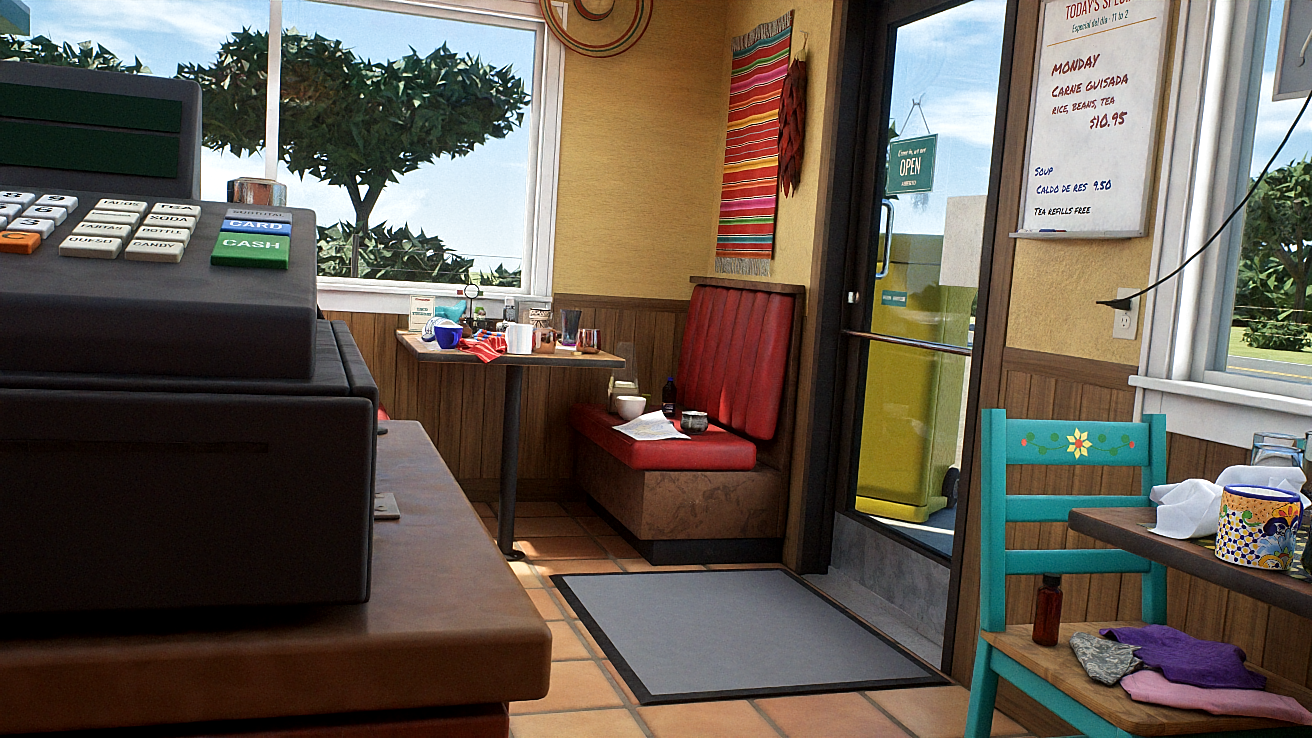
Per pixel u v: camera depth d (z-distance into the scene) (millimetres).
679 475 3851
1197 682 1740
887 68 3634
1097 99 2491
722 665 2930
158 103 709
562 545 4071
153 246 520
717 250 4743
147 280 484
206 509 439
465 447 4643
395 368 4511
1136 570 2079
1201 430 2171
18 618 450
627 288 4788
